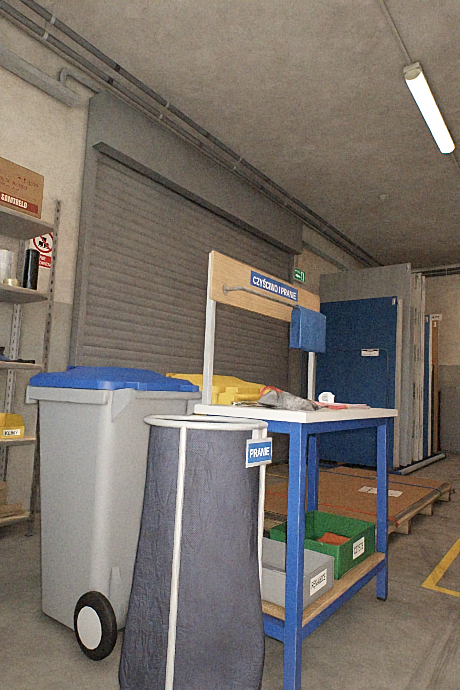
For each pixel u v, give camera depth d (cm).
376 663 146.7
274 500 299.9
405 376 539.9
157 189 395.2
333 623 171.0
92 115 336.9
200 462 114.2
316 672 140.6
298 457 134.6
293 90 349.9
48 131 313.9
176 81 345.2
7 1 278.6
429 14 275.3
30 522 253.7
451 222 599.1
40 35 278.7
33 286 267.5
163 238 397.4
